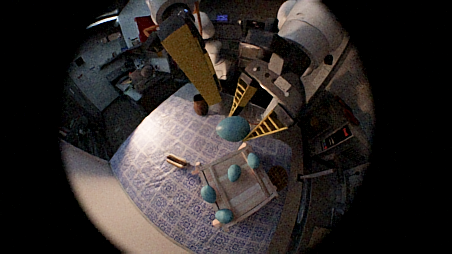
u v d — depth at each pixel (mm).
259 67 117
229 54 1896
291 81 81
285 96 91
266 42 51
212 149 604
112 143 1334
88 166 211
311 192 365
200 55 75
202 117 770
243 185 333
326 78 501
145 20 487
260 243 227
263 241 233
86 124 766
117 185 340
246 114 820
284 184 417
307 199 358
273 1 740
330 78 458
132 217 224
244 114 813
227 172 369
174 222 307
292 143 638
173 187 435
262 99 1472
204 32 267
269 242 221
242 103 183
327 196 301
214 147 614
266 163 546
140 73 916
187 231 283
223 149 607
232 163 395
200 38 114
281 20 88
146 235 179
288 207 345
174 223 303
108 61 1346
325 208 247
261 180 333
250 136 164
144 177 440
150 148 570
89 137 707
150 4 54
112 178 348
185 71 86
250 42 65
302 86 73
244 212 261
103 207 134
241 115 803
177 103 869
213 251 213
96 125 1177
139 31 521
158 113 781
